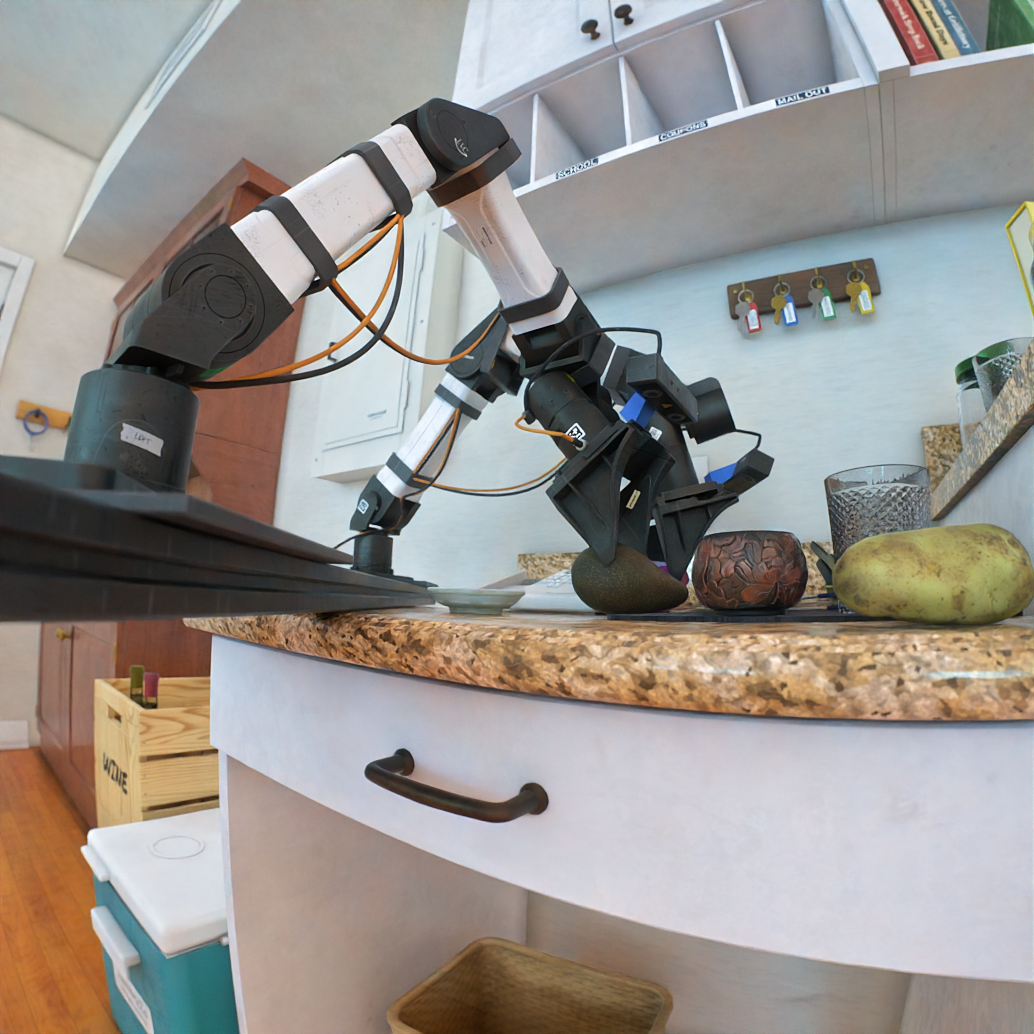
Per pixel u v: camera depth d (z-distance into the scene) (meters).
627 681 0.227
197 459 1.310
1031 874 0.138
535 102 0.789
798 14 0.582
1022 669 0.144
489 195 0.453
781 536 0.361
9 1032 0.456
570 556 0.932
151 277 1.766
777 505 0.775
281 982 0.463
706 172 0.680
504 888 0.826
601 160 0.683
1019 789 0.148
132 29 1.342
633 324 0.960
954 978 0.336
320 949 0.515
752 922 0.193
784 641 0.203
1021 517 0.305
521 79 0.782
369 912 0.586
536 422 1.044
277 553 0.236
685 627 0.293
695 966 0.697
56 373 1.884
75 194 1.886
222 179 1.435
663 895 0.217
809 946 0.177
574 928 0.821
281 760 0.385
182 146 1.414
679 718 0.230
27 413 1.746
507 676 0.262
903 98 0.488
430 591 0.506
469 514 1.098
